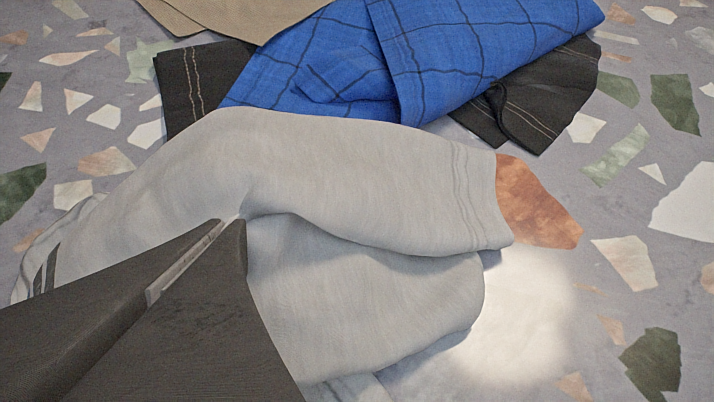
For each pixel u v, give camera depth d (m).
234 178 0.177
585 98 0.316
